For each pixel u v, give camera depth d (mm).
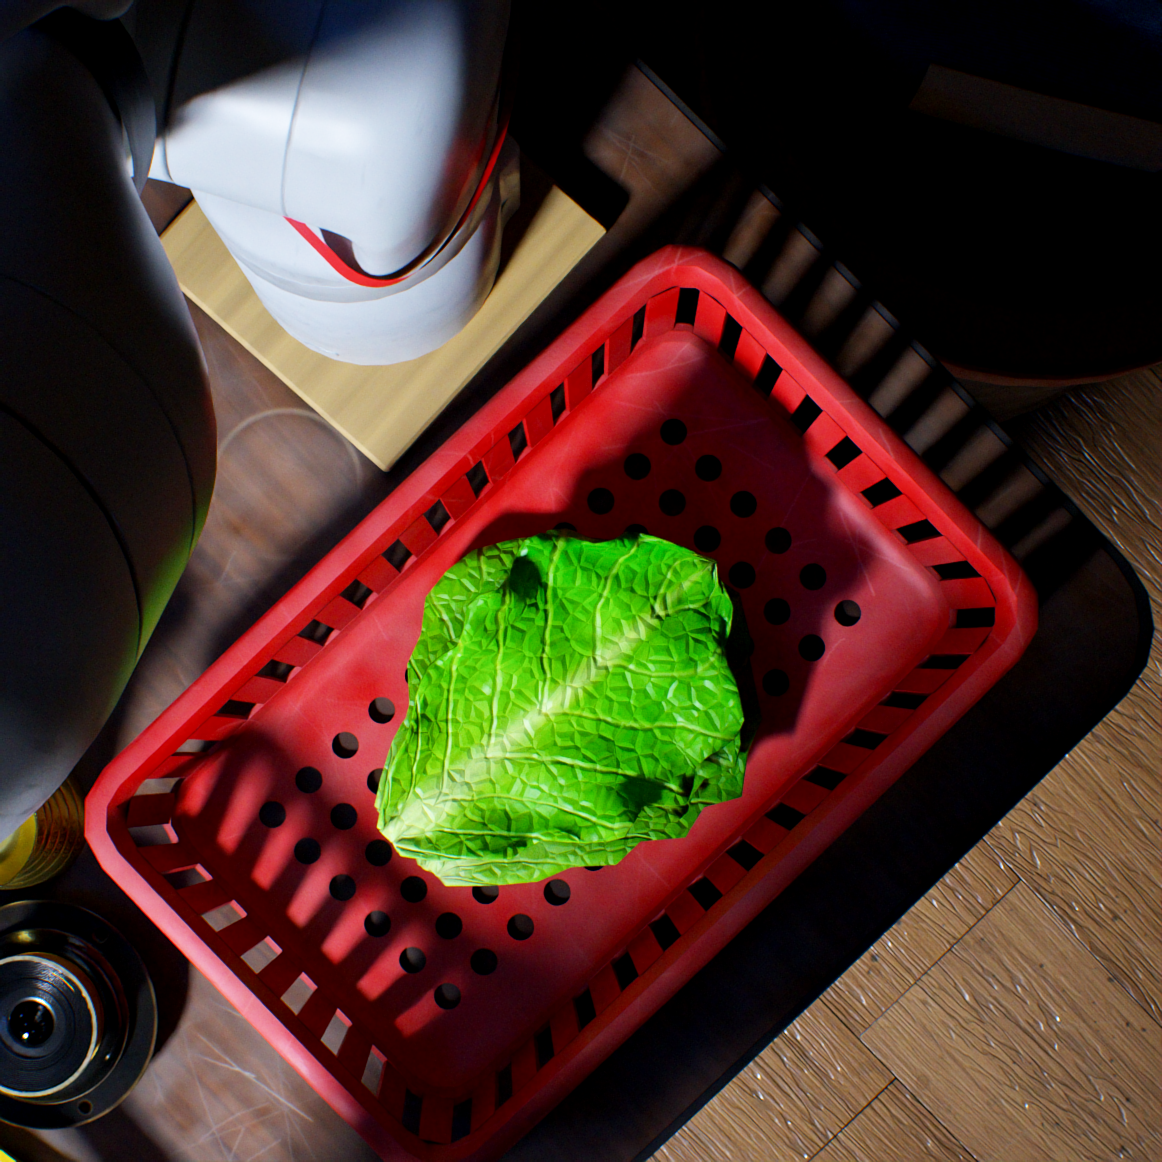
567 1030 846
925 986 1601
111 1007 857
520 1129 825
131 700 884
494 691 832
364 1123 824
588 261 892
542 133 894
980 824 886
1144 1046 1601
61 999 841
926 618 884
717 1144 1595
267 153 567
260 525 887
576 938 879
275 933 874
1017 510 890
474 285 819
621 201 893
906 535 889
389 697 882
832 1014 1599
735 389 886
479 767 839
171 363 435
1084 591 889
